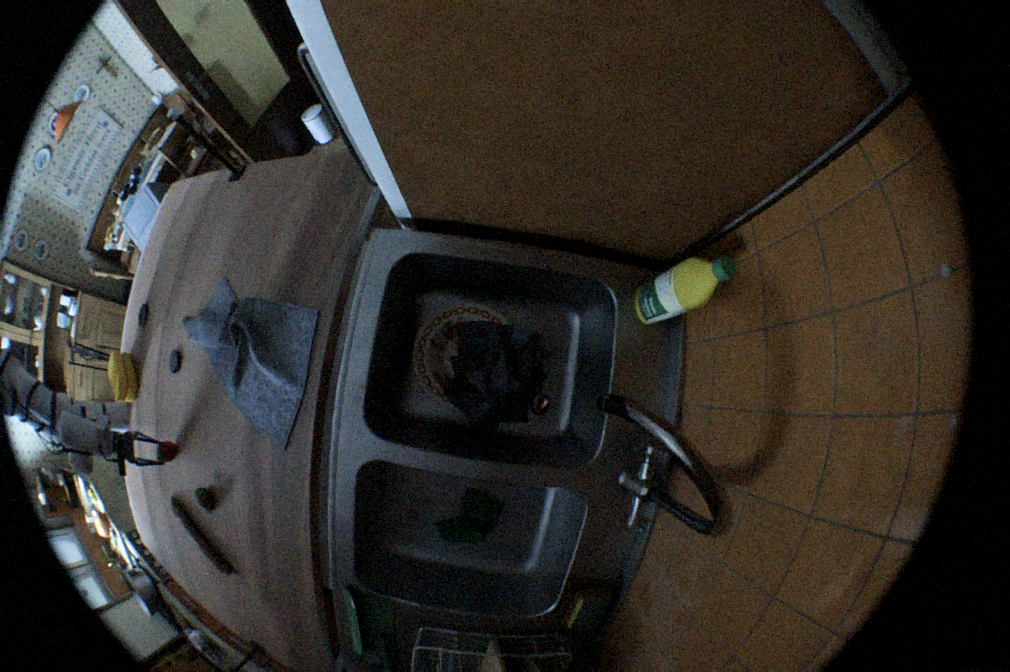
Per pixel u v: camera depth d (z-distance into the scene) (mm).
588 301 553
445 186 396
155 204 740
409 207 469
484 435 546
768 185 207
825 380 132
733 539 179
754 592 97
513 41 160
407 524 525
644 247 463
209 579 331
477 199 421
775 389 205
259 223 577
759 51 76
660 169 269
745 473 212
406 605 342
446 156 328
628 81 172
